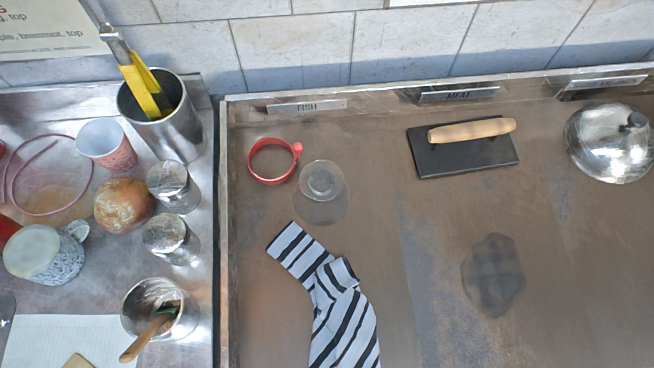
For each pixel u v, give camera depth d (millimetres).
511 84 834
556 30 808
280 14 700
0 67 745
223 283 672
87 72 778
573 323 740
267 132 874
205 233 789
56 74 775
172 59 770
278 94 791
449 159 845
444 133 789
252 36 738
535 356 719
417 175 843
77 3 633
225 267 681
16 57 720
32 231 700
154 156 848
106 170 835
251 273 763
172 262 734
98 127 790
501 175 846
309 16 710
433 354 717
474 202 823
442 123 878
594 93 898
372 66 847
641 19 806
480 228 803
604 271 776
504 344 725
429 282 763
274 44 761
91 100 827
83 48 716
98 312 733
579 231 805
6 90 783
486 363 713
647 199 832
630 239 801
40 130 866
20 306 734
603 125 825
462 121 880
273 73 835
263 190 824
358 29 750
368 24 741
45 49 710
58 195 813
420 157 846
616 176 828
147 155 849
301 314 737
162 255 683
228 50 763
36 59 729
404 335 727
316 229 796
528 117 899
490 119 807
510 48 842
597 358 720
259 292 750
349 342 699
